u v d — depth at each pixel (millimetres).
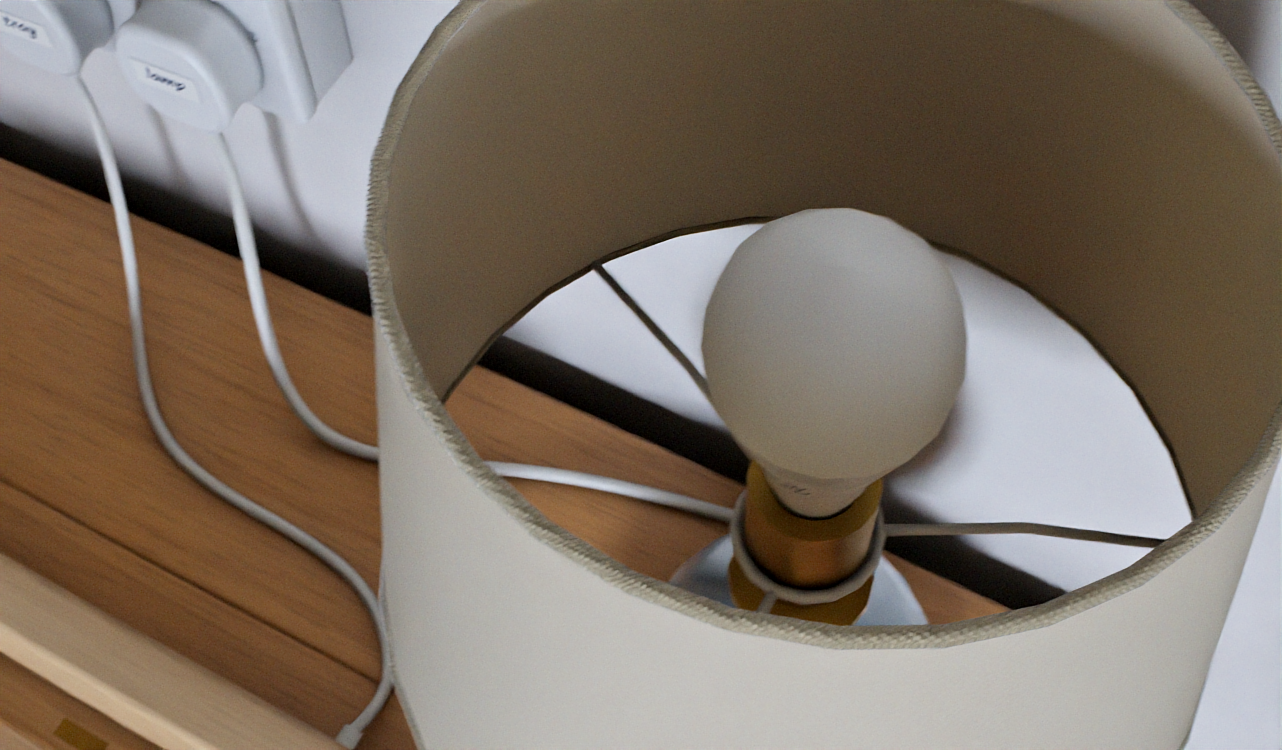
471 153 406
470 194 423
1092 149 415
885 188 496
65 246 803
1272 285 347
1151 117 379
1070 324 499
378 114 655
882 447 358
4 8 601
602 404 772
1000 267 506
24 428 761
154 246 797
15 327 786
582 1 387
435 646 393
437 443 314
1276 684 654
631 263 654
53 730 689
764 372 352
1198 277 402
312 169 723
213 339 771
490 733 392
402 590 408
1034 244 481
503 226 459
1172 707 369
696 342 680
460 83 373
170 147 775
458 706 401
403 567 395
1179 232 401
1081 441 590
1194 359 430
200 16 570
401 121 338
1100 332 487
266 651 703
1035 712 314
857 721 308
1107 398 560
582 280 685
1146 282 438
